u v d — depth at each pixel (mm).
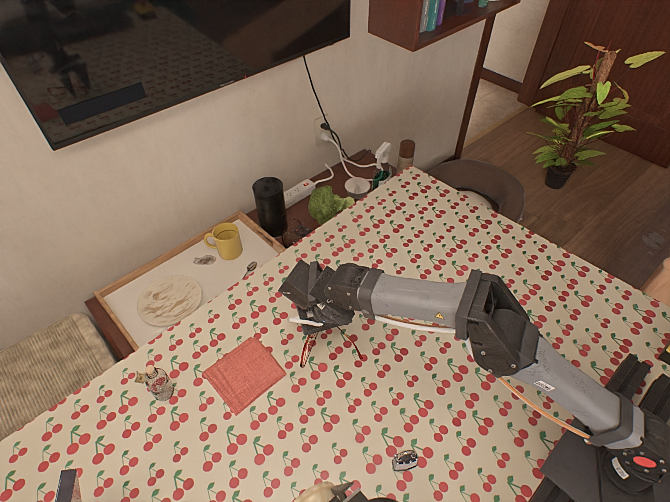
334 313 758
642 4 2330
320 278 770
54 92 1002
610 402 646
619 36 2471
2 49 903
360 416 860
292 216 1665
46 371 1188
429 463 802
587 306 1026
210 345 968
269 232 1567
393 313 685
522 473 791
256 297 1053
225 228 1478
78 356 1214
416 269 1105
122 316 1339
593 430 661
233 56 1241
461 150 2620
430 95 2108
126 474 798
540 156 2463
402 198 1285
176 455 817
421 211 1247
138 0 1012
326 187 1558
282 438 834
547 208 2407
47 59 960
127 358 950
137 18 1030
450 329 657
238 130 1468
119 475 797
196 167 1438
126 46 1047
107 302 1374
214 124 1394
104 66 1039
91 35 989
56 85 997
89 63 1016
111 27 1005
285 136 1625
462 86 2256
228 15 1168
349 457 810
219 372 920
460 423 849
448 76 2121
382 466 799
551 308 1023
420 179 1342
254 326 999
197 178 1465
